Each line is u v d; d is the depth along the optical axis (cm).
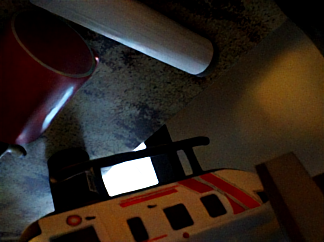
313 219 5.2
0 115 35.0
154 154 8.2
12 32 31.9
